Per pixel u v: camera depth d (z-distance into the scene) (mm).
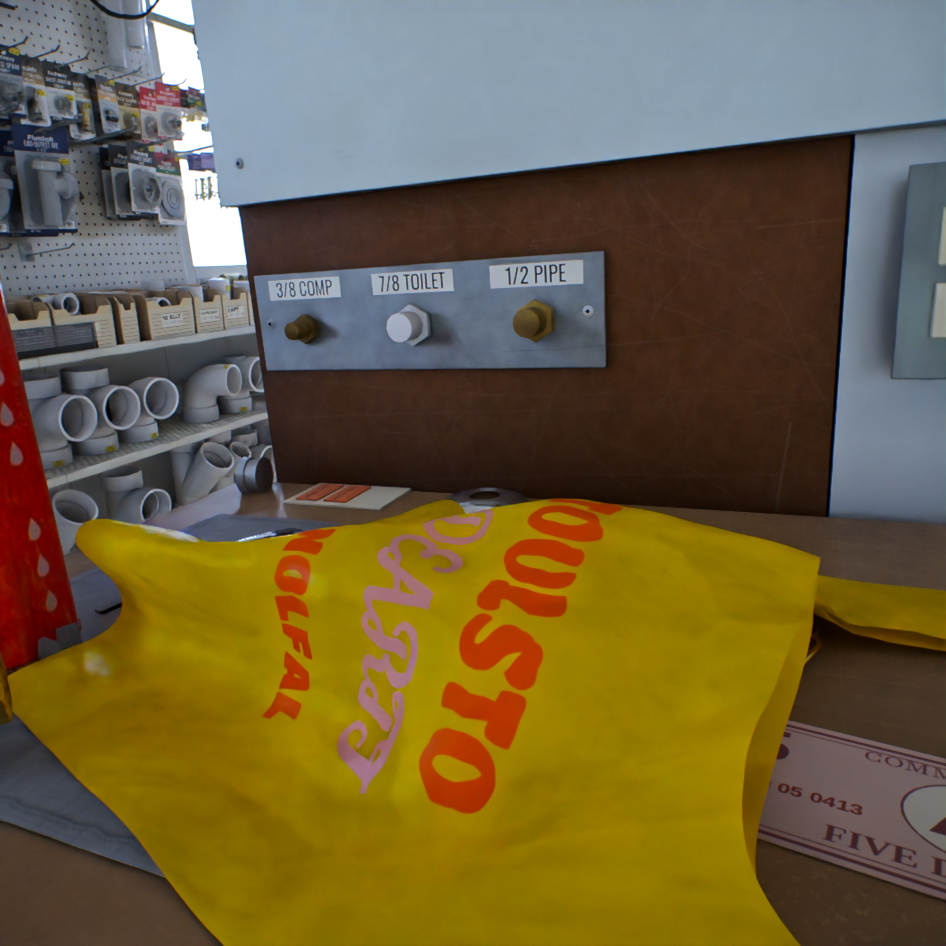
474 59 497
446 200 552
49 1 1834
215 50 571
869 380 474
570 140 487
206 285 2193
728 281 492
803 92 430
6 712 281
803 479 508
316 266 611
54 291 1886
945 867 211
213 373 2065
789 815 234
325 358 627
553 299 537
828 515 519
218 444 2175
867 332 467
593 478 568
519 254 542
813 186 458
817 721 280
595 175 506
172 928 209
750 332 495
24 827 250
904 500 485
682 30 445
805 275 473
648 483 552
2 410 342
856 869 212
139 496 1929
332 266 605
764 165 465
